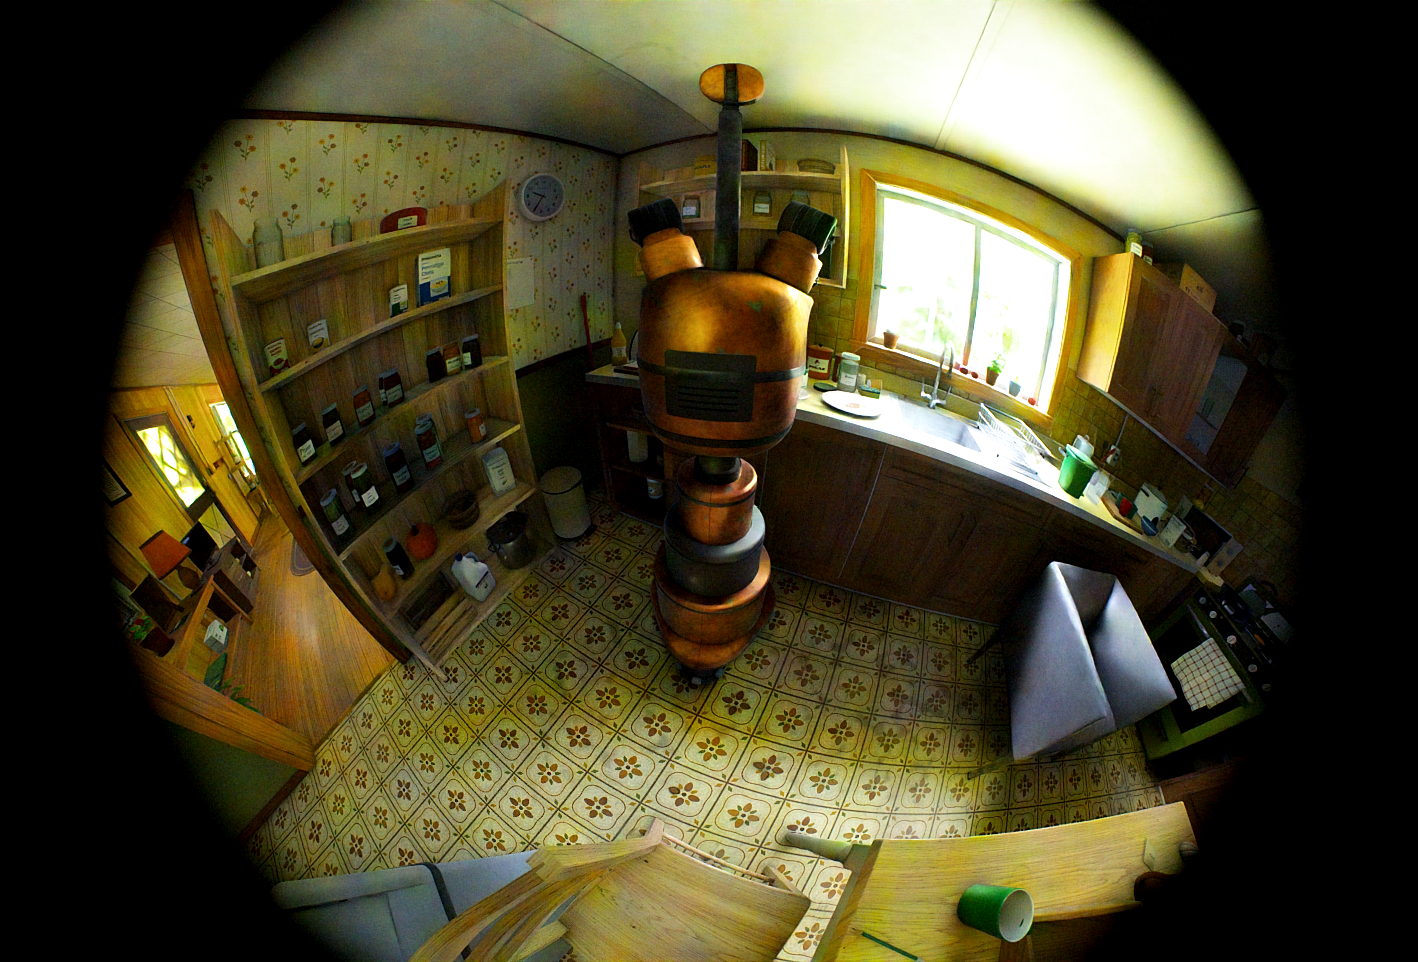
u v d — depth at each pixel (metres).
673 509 1.029
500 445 1.384
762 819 0.650
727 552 0.885
